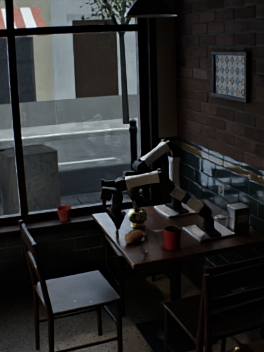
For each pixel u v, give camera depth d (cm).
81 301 258.4
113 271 377.7
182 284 369.2
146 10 235.2
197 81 323.0
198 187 341.1
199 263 353.3
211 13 291.0
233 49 273.0
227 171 298.7
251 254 281.4
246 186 279.1
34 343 297.1
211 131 313.0
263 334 230.2
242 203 273.6
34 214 355.0
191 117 338.8
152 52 344.2
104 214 306.7
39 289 272.5
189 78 334.5
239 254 295.3
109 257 373.9
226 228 272.4
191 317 238.6
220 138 302.5
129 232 260.0
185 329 229.0
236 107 279.4
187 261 374.3
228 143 293.8
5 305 344.4
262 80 249.7
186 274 378.9
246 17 254.8
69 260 363.6
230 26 272.4
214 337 220.5
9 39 319.1
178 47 344.4
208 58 304.0
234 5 264.5
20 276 354.2
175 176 300.2
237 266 209.6
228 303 215.3
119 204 265.8
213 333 223.5
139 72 353.9
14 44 321.0
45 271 359.6
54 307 252.6
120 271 318.5
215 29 289.4
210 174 321.3
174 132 365.2
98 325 302.7
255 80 256.1
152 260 238.5
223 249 249.7
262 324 228.8
